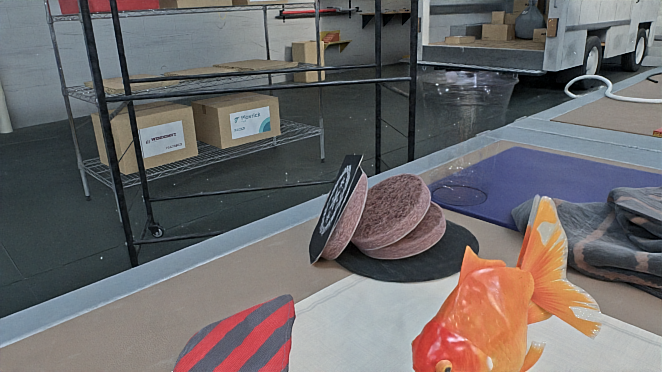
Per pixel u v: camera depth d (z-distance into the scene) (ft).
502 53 17.771
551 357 0.902
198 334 0.961
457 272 1.188
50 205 9.602
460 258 1.247
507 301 0.709
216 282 1.203
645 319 0.997
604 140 2.265
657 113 2.742
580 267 1.154
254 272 1.243
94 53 5.459
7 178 11.332
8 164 12.425
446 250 1.290
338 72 26.435
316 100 18.993
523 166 1.901
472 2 22.626
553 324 0.994
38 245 7.933
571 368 0.871
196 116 10.479
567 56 16.956
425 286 1.149
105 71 18.101
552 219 0.766
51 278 6.917
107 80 9.065
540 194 1.626
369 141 13.163
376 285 1.161
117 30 6.818
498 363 0.694
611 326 0.977
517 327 0.706
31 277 6.958
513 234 1.388
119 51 6.923
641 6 21.714
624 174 1.778
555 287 0.775
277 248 1.362
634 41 22.093
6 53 15.720
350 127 14.705
